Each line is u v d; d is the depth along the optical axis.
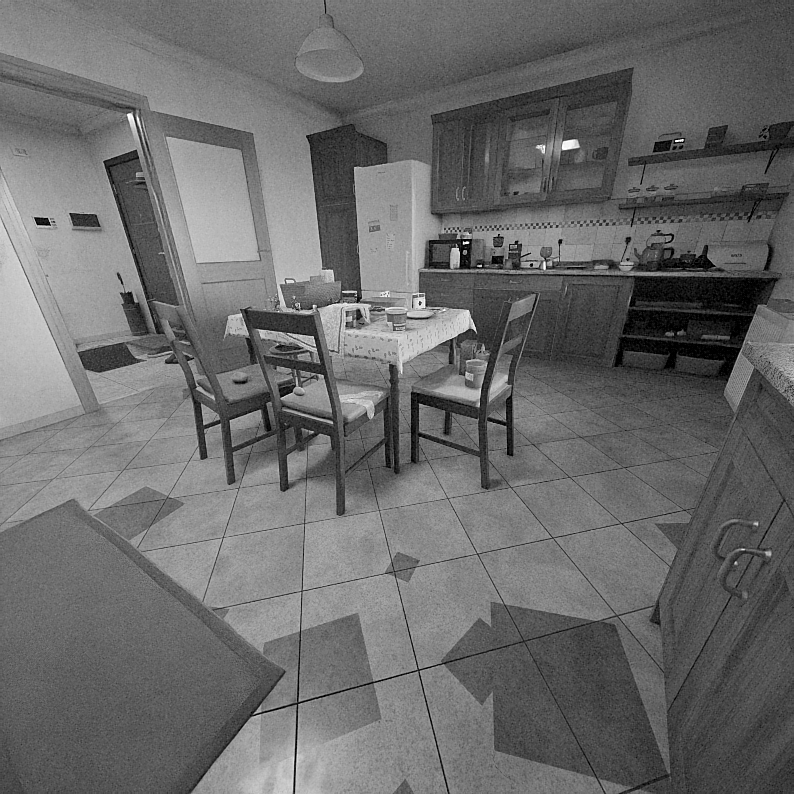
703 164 2.656
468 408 1.578
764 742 0.461
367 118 3.895
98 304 4.715
